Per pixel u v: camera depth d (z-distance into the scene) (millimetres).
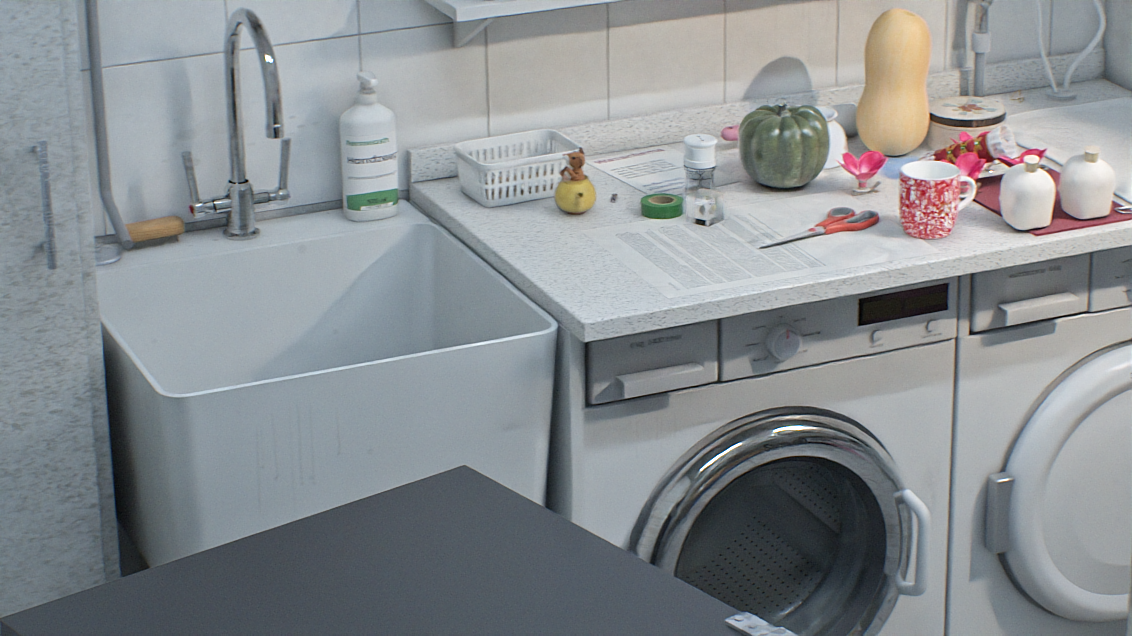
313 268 4090
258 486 3635
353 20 4119
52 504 3736
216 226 4139
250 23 3858
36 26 3512
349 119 4091
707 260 3901
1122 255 4116
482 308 3984
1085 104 4539
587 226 4039
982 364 4082
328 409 3633
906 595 4165
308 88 4125
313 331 4117
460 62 4212
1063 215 4045
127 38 3986
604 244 3967
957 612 4216
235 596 2937
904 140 4281
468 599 2924
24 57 3519
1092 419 4147
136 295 3990
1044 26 4625
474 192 4139
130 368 3679
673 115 4376
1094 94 4607
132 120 4030
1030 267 4055
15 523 3723
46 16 3513
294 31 4087
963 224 4027
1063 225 4006
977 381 4088
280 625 2875
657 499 3912
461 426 3728
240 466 3612
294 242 4067
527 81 4269
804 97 4463
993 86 4605
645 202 4074
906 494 4040
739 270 3863
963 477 4136
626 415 3859
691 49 4367
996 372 4097
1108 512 4212
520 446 3779
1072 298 4073
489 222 4060
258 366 4097
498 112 4266
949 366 4058
